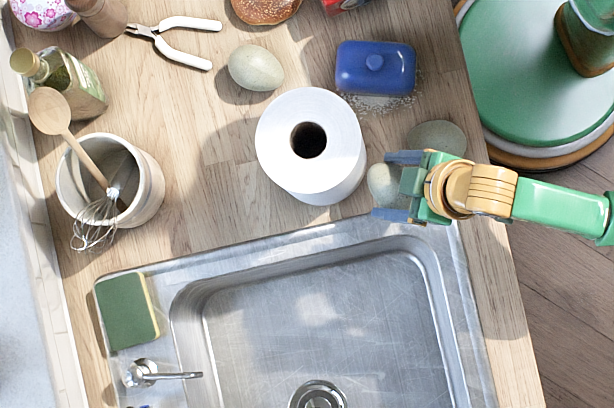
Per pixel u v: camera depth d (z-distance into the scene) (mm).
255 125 1627
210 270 1617
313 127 1446
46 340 1480
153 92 1642
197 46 1640
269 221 1617
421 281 1764
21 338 1463
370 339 1765
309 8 1630
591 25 1328
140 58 1646
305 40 1628
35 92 1385
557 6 2329
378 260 1771
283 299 1779
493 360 1580
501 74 2330
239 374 1778
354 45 1568
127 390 1617
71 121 1649
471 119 1603
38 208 1617
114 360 1619
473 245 1592
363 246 1632
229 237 1620
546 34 2328
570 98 2316
